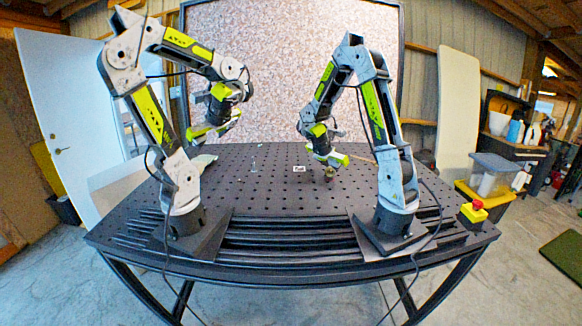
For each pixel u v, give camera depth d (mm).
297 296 1041
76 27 1142
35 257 742
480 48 1548
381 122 347
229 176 725
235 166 811
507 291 714
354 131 1108
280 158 892
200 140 463
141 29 184
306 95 1017
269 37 876
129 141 4574
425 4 1396
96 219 1320
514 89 1750
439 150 1720
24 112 822
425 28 1528
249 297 1017
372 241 370
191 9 763
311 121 573
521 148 1268
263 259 342
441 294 517
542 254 829
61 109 898
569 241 798
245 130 1090
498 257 1003
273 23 842
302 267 346
